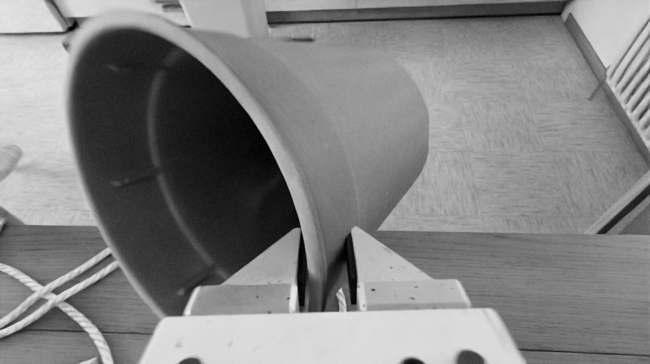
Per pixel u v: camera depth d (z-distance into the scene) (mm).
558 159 1440
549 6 1979
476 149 1495
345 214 138
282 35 2070
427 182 1414
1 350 401
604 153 1443
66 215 1430
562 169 1410
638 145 1443
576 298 395
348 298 410
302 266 126
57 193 1498
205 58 112
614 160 1420
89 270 451
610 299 392
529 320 385
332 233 130
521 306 393
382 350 80
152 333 402
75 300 429
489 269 419
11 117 1796
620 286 399
